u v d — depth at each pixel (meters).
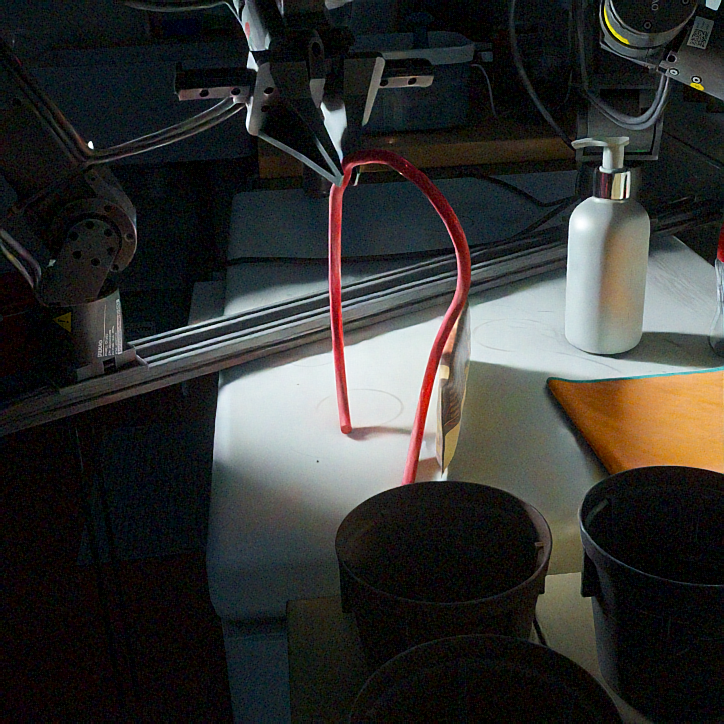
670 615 0.407
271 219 1.203
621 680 0.448
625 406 0.721
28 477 2.367
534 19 1.876
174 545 2.083
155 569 2.017
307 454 0.689
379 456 0.682
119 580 0.961
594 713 0.352
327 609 0.522
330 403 0.757
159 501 2.234
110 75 2.396
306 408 0.752
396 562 0.479
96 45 2.698
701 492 0.474
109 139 2.458
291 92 0.618
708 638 0.413
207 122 0.724
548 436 0.697
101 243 0.709
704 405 0.717
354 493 0.641
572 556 0.612
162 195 2.697
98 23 2.780
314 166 0.629
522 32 1.656
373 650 0.431
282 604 0.606
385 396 0.764
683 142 1.254
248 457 0.689
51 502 2.263
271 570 0.595
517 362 0.809
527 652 0.372
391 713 0.366
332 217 0.648
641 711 0.448
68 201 0.709
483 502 0.473
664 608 0.407
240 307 0.945
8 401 0.738
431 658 0.375
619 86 0.971
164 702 1.679
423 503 0.478
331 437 0.709
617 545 0.482
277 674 0.627
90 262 0.713
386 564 0.476
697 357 0.803
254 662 0.622
